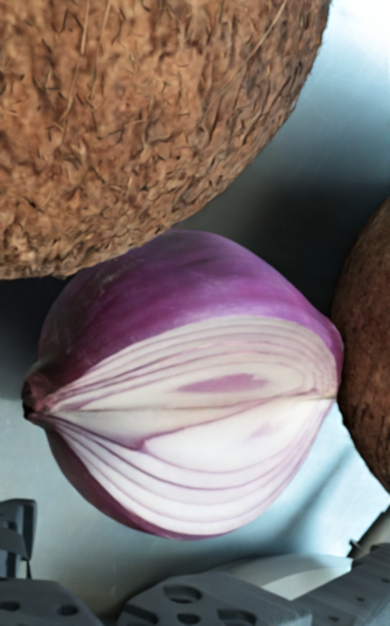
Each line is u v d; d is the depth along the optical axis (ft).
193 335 1.095
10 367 1.239
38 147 0.738
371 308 1.211
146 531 1.147
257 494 1.181
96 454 1.127
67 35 0.708
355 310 1.235
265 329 1.120
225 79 0.762
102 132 0.741
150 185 0.787
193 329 1.085
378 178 1.378
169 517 1.138
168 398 1.159
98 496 1.137
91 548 1.360
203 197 0.841
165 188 0.795
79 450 1.123
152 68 0.732
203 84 0.755
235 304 1.093
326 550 1.530
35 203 0.769
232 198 1.296
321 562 1.409
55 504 1.319
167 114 0.752
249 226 1.318
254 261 1.146
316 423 1.232
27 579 0.736
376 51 1.320
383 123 1.356
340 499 1.513
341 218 1.372
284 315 1.116
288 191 1.327
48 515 1.319
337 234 1.377
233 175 0.857
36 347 1.245
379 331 1.197
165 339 1.089
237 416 1.195
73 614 0.705
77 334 1.110
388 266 1.201
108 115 0.736
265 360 1.159
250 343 1.130
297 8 0.787
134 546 1.387
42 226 0.788
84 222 0.793
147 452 1.145
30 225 0.784
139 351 1.092
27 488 1.295
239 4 0.748
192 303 1.087
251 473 1.183
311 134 1.316
